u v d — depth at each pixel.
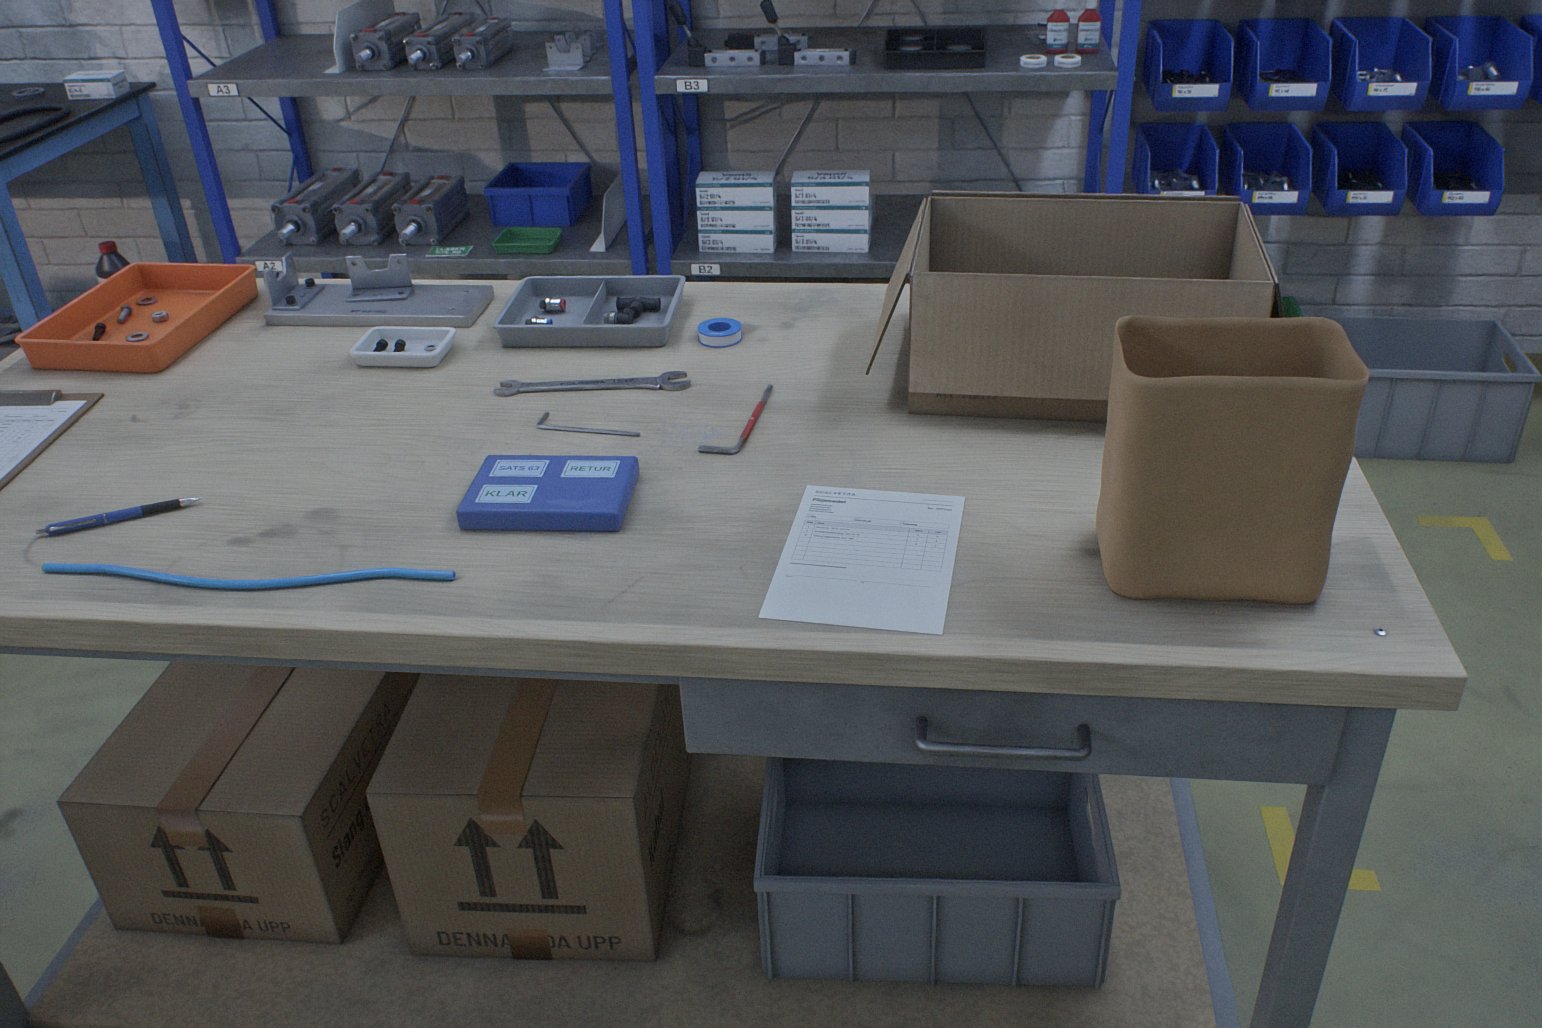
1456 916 1.820
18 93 3.001
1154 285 1.207
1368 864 1.906
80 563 1.145
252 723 1.600
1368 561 1.076
